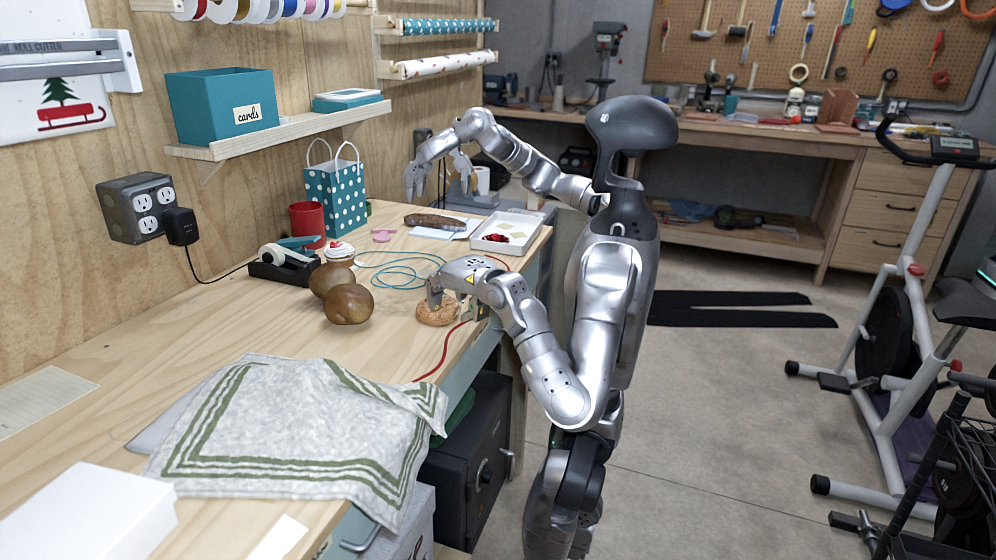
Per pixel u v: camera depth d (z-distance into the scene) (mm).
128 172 940
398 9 1662
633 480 1843
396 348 927
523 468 1876
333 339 946
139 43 919
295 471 667
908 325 1900
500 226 1463
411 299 1086
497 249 1302
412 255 1283
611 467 1893
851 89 3300
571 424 686
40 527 527
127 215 895
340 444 712
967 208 3363
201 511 617
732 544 1629
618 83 3763
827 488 1776
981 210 3221
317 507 627
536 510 981
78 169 862
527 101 3824
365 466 677
